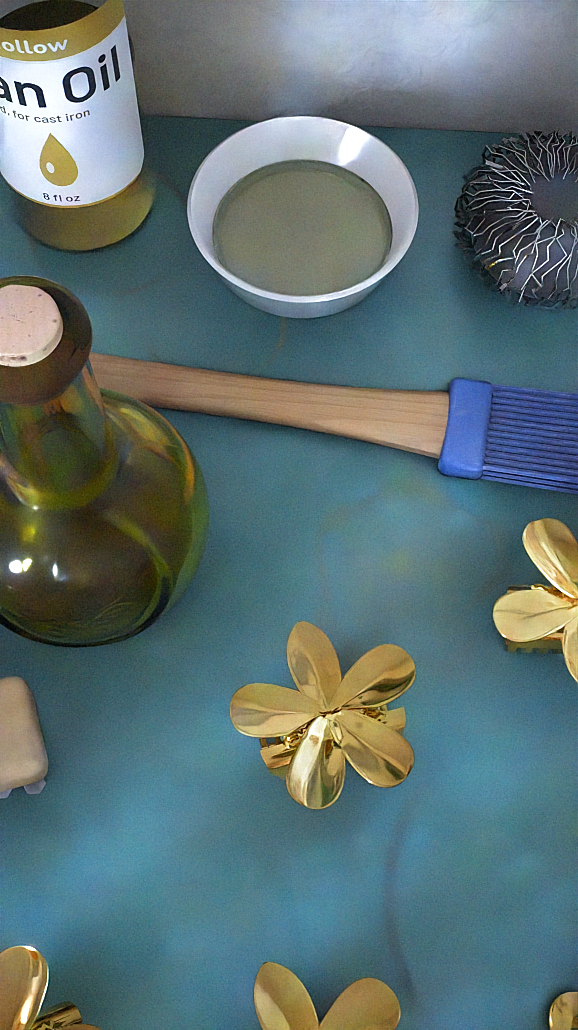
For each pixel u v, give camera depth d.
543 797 0.423
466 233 0.515
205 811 0.420
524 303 0.501
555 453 0.463
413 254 0.510
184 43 0.506
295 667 0.410
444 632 0.446
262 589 0.452
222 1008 0.396
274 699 0.406
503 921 0.407
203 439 0.476
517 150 0.489
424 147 0.532
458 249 0.512
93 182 0.472
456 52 0.502
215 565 0.456
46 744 0.429
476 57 0.504
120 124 0.457
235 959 0.402
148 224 0.516
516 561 0.457
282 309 0.484
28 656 0.441
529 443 0.465
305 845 0.416
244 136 0.504
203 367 0.489
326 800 0.392
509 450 0.464
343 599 0.451
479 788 0.424
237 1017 0.395
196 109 0.537
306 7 0.486
